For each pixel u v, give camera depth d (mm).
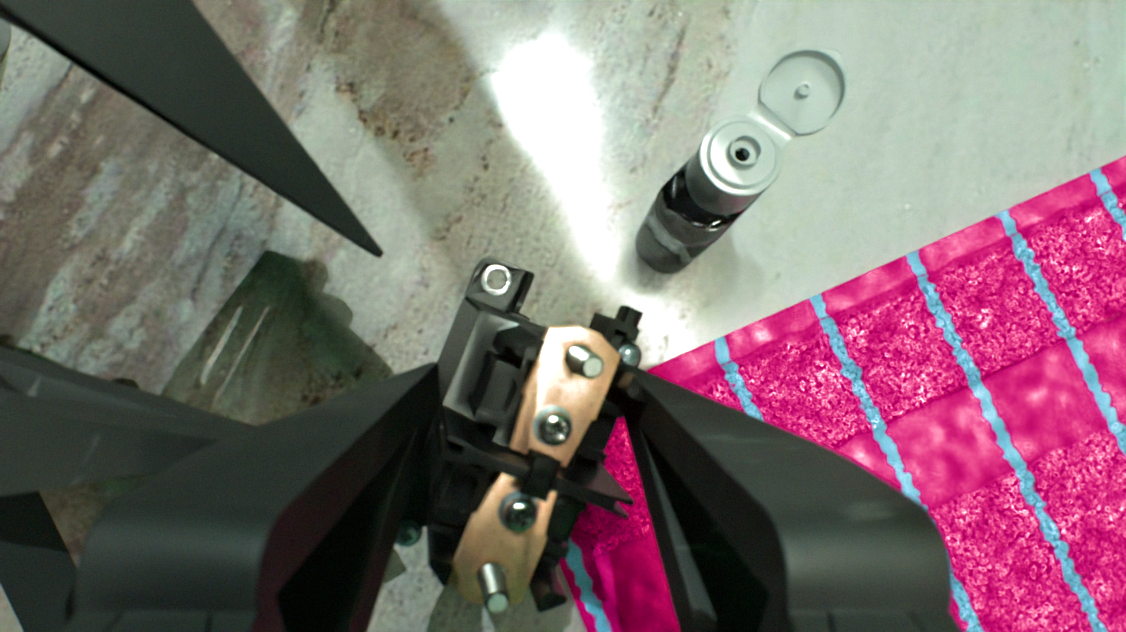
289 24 256
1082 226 243
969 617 226
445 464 140
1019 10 258
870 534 71
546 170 249
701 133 251
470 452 116
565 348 126
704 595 103
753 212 248
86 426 105
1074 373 236
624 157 250
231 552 67
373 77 253
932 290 240
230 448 87
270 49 255
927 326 238
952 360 237
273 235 246
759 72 255
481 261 184
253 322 241
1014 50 256
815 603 70
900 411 234
